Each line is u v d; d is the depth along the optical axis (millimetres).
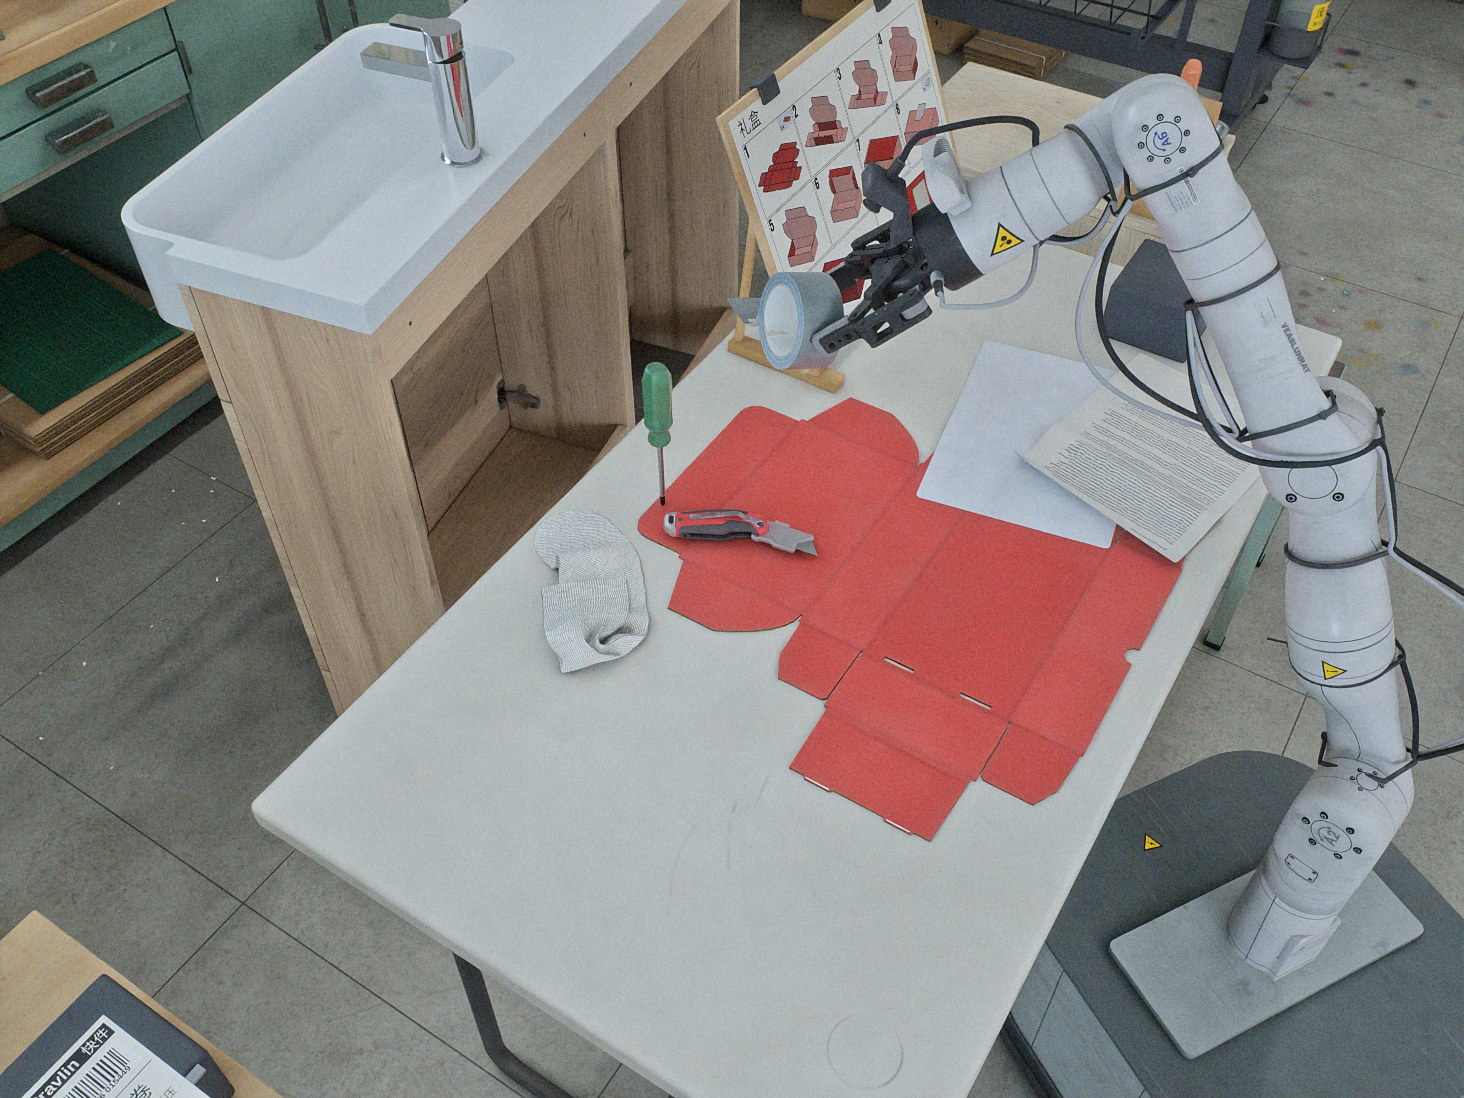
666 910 1094
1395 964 1523
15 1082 892
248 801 2022
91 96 2039
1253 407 1084
